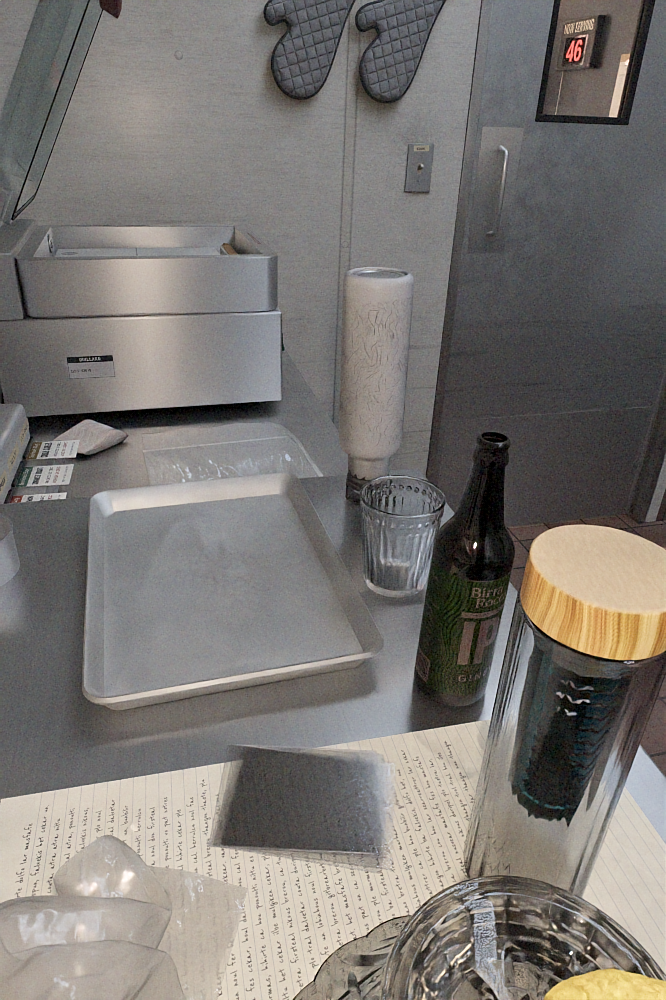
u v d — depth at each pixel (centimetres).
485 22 162.9
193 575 67.0
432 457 219.5
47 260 114.4
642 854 43.1
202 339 127.6
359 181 173.7
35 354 121.1
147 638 58.8
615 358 224.0
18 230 132.9
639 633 28.3
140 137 157.4
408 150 172.6
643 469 250.9
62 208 160.4
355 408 72.5
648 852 43.2
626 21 373.4
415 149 172.8
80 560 69.2
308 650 58.1
